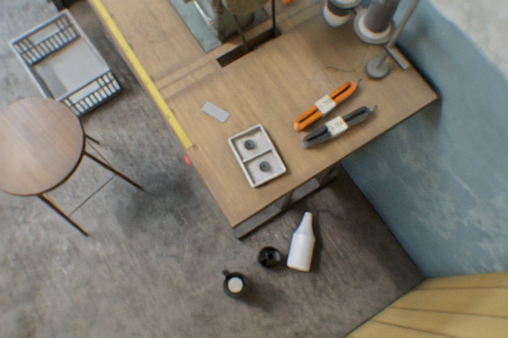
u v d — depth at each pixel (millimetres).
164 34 976
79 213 1620
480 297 1023
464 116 909
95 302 1524
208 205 1630
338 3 884
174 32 977
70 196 1640
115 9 995
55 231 1600
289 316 1512
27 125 1188
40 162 1156
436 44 867
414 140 1132
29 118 1194
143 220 1613
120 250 1579
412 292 1492
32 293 1533
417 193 1273
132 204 1631
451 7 782
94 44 1841
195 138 900
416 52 935
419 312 1219
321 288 1541
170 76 944
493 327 829
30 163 1155
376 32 846
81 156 1172
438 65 896
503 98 789
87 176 1664
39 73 1791
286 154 890
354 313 1516
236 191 866
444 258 1345
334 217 1618
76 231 1600
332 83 940
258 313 1515
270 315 1513
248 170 876
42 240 1589
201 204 1632
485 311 925
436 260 1403
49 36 1728
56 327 1499
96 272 1556
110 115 1742
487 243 1089
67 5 1900
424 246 1427
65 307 1519
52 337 1489
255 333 1495
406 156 1213
